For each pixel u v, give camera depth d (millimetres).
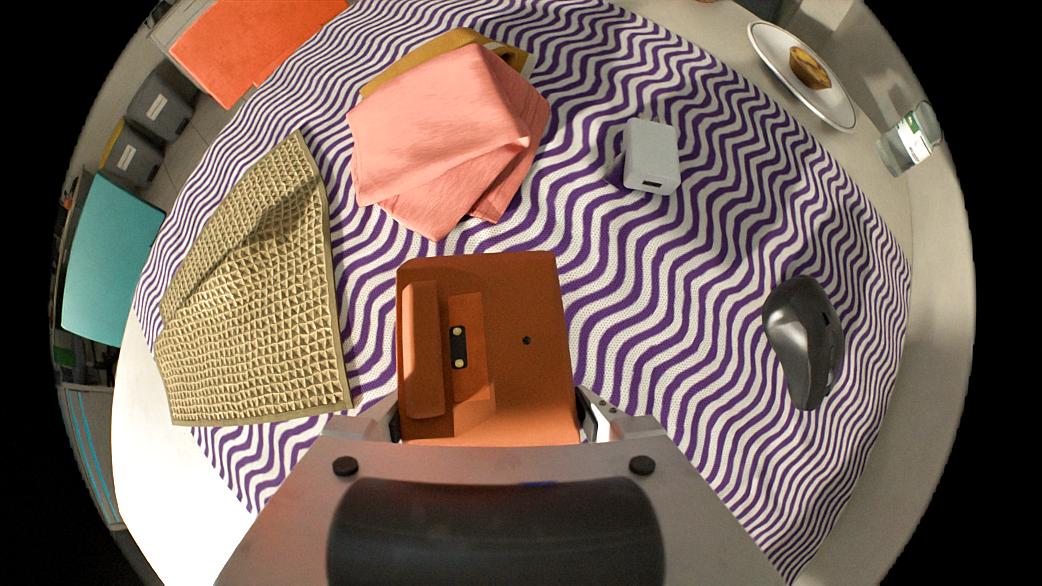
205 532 178
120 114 683
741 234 204
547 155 218
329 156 227
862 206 204
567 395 115
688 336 195
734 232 204
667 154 189
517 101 210
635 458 65
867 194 207
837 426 175
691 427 185
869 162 214
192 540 174
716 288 199
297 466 58
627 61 233
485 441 113
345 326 204
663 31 241
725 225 205
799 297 163
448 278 128
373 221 215
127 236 364
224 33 336
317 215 214
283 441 193
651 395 190
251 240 197
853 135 221
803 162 213
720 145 216
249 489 186
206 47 324
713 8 254
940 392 98
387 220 215
